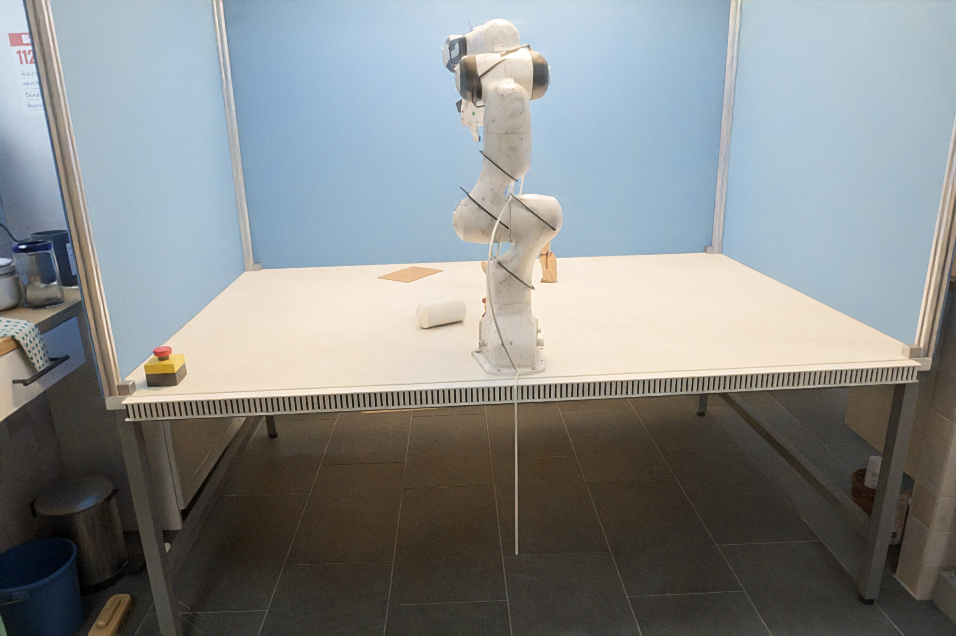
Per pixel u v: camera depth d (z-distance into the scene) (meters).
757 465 2.513
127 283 1.608
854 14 1.798
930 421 1.740
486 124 1.485
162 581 1.633
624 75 2.517
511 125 1.460
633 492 2.359
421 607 1.837
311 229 2.618
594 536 2.123
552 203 1.540
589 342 1.734
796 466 2.115
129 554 2.088
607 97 2.538
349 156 2.544
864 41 1.763
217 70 2.371
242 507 2.329
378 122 2.514
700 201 2.680
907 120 1.617
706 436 2.742
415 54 2.450
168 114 1.905
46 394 2.055
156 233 1.790
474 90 1.504
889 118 1.681
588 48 2.481
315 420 2.979
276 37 2.404
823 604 1.802
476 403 1.497
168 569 1.657
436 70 2.471
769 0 2.242
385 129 2.523
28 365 1.417
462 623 1.775
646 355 1.633
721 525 2.159
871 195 1.766
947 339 1.669
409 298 2.185
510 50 1.523
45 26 1.245
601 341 1.739
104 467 2.133
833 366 1.542
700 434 2.760
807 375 1.529
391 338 1.804
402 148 2.547
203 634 1.756
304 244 2.634
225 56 2.385
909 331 1.644
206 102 2.239
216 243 2.287
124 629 1.778
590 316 1.949
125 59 1.641
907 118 1.617
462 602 1.852
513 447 2.697
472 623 1.774
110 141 1.548
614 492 2.362
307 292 2.292
